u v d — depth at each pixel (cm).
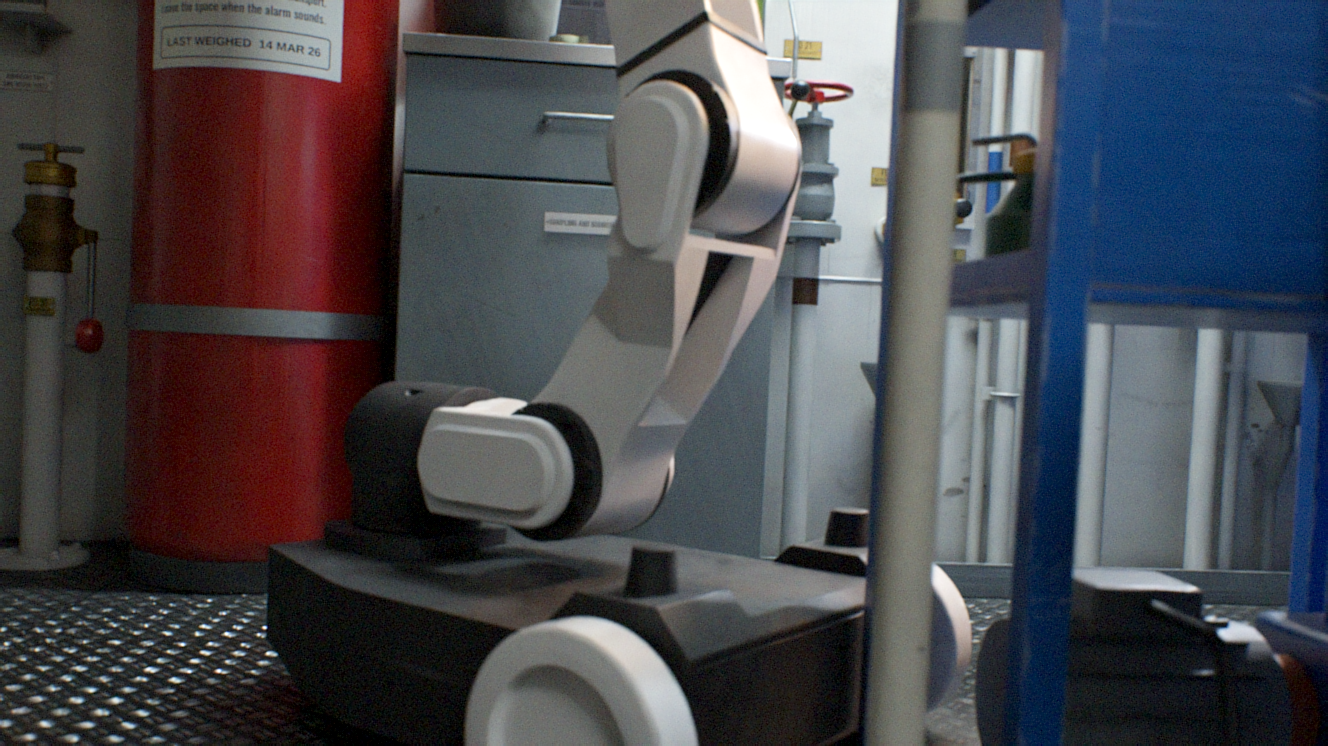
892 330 68.6
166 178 181.5
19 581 185.3
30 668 140.1
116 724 122.2
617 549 141.6
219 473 180.9
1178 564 242.1
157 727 121.9
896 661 68.2
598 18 226.8
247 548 182.3
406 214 185.7
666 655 91.4
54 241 195.6
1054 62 74.7
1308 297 76.5
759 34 118.0
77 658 145.1
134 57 219.2
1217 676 81.9
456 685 104.8
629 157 109.6
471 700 95.0
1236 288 76.1
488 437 120.3
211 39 178.6
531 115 186.9
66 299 200.2
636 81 115.1
